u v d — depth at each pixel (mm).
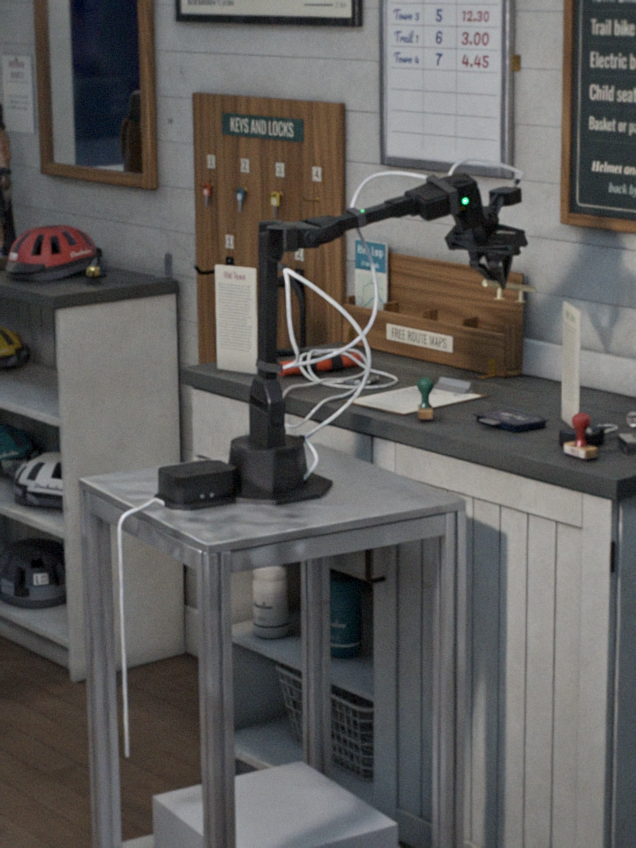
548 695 3359
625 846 3328
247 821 3460
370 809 3503
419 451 3515
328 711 3776
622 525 3186
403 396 3732
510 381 3873
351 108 4256
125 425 4819
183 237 4816
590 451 3245
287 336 4517
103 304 4721
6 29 5314
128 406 4815
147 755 4403
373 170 4229
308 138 4352
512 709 3435
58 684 4842
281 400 3299
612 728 3268
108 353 4753
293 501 3286
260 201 4521
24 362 5347
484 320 3989
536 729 3394
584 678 3274
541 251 3875
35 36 5155
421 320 4066
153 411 4864
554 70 3778
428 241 4127
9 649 5093
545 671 3355
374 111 4199
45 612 5062
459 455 3417
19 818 4086
